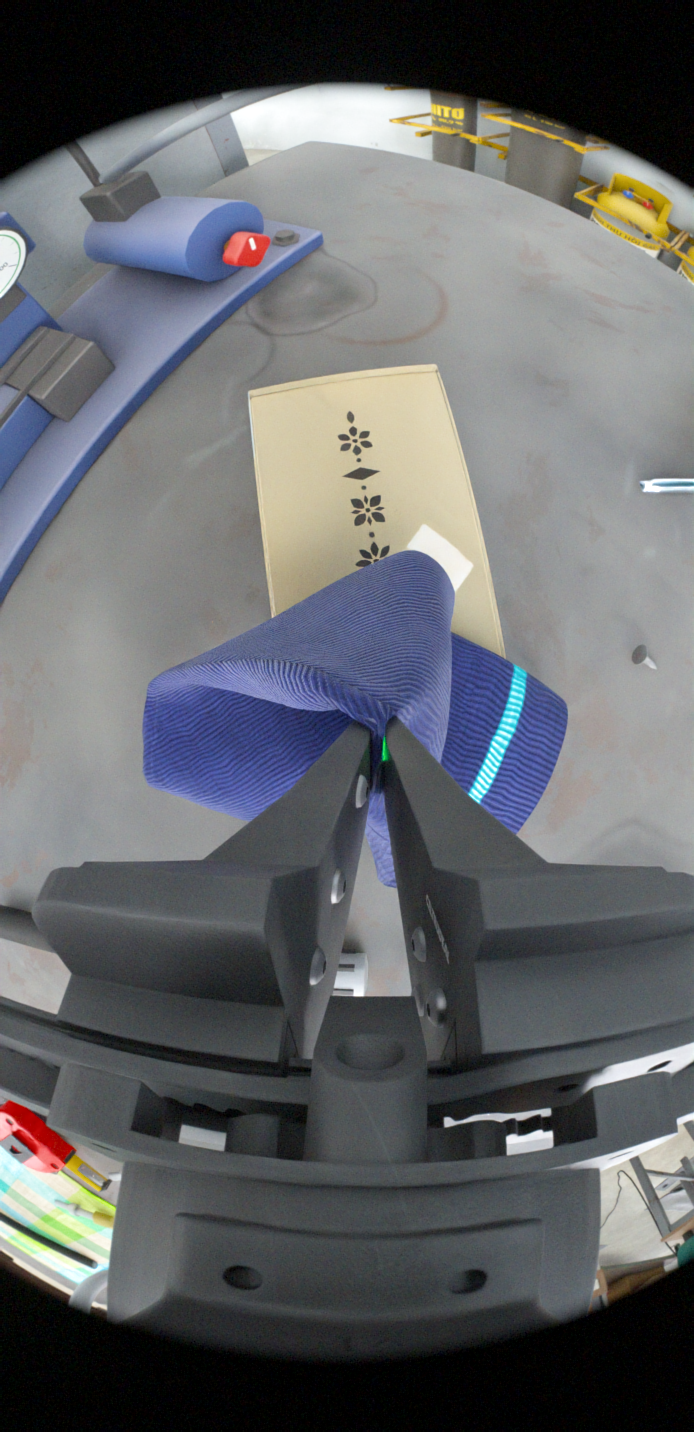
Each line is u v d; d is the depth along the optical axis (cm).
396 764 10.0
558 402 21.7
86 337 22.5
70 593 23.9
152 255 18.2
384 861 17.3
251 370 23.0
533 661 22.1
